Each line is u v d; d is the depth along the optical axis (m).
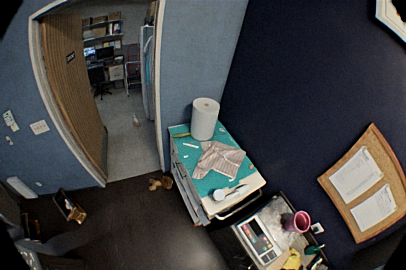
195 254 1.115
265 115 0.917
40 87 0.395
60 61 0.565
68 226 0.808
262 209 0.737
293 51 0.600
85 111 1.172
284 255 0.554
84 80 1.143
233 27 0.854
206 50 0.917
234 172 0.999
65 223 0.810
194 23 0.727
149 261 0.936
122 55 2.922
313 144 0.625
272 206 0.739
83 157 1.015
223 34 0.871
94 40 2.209
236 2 0.697
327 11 0.313
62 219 0.821
